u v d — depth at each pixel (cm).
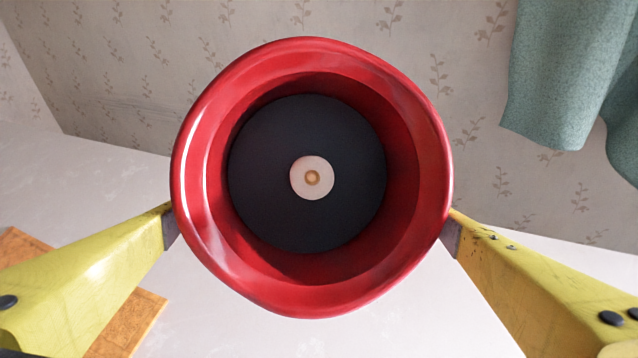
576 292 6.4
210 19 66.9
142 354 30.3
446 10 50.5
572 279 6.9
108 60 85.9
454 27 51.7
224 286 35.5
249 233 14.9
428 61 57.0
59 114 114.7
